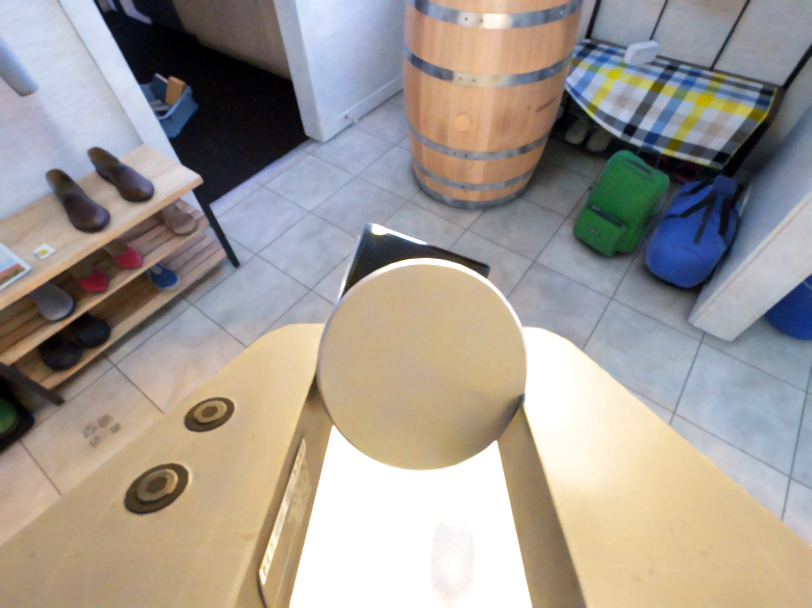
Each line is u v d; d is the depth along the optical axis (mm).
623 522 57
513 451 83
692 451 68
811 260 1182
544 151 2241
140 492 60
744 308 1399
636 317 1595
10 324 1330
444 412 78
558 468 64
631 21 1891
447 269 77
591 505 59
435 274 77
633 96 1778
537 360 88
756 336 1535
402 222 1934
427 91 1583
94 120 1411
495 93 1486
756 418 1353
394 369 77
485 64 1416
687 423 1348
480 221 1927
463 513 444
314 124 2263
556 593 58
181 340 1574
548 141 2295
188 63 2942
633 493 61
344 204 2016
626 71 1801
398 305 76
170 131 2358
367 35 2230
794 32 1606
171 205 1659
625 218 1646
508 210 1968
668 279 1623
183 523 56
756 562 52
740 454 1287
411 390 77
